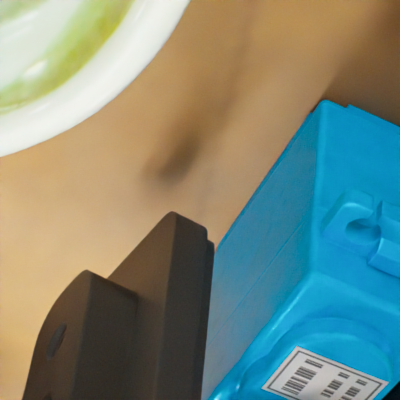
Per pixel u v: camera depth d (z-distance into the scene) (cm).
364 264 14.8
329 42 16.4
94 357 14.4
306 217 15.4
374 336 14.8
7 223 19.6
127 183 18.7
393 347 15.0
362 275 14.7
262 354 15.4
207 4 16.3
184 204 18.9
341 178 15.8
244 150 18.0
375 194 15.9
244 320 16.1
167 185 18.6
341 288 14.4
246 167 18.2
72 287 15.8
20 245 20.0
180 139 18.0
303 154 16.7
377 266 14.8
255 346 15.3
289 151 17.5
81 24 14.8
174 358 14.0
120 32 14.2
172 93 17.4
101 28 14.5
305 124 17.3
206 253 15.7
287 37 16.5
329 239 14.8
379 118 17.2
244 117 17.5
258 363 15.4
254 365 15.5
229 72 17.0
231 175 18.3
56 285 20.5
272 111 17.4
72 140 18.2
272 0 16.1
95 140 18.2
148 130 17.9
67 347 14.8
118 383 14.4
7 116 15.3
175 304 14.6
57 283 20.5
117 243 19.7
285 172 17.2
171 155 18.2
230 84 17.1
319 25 16.3
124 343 14.9
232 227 18.9
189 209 18.9
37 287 20.6
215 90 17.3
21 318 21.2
